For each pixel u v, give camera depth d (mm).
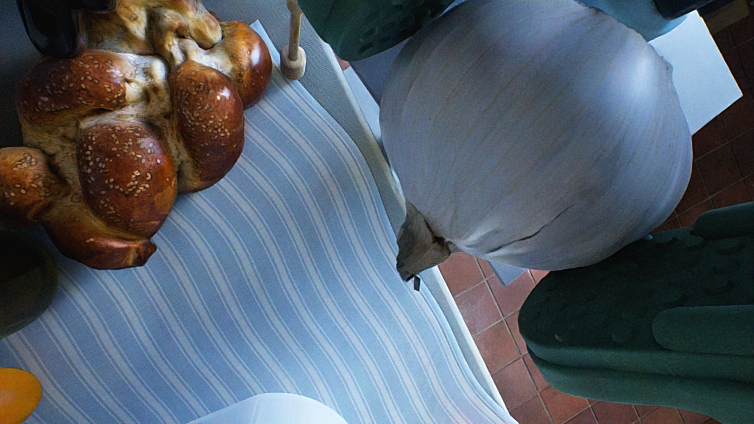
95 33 264
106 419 317
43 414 309
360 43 57
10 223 263
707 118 552
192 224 322
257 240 332
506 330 1348
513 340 1358
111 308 314
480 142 51
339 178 342
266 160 331
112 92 246
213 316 328
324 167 340
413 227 75
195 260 324
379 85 464
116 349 316
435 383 368
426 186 62
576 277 66
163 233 318
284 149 333
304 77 334
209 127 260
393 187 354
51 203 255
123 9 261
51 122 248
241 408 324
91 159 242
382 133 70
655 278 55
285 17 329
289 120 332
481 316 1328
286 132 332
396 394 362
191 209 321
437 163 57
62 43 214
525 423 1379
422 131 54
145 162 251
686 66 542
